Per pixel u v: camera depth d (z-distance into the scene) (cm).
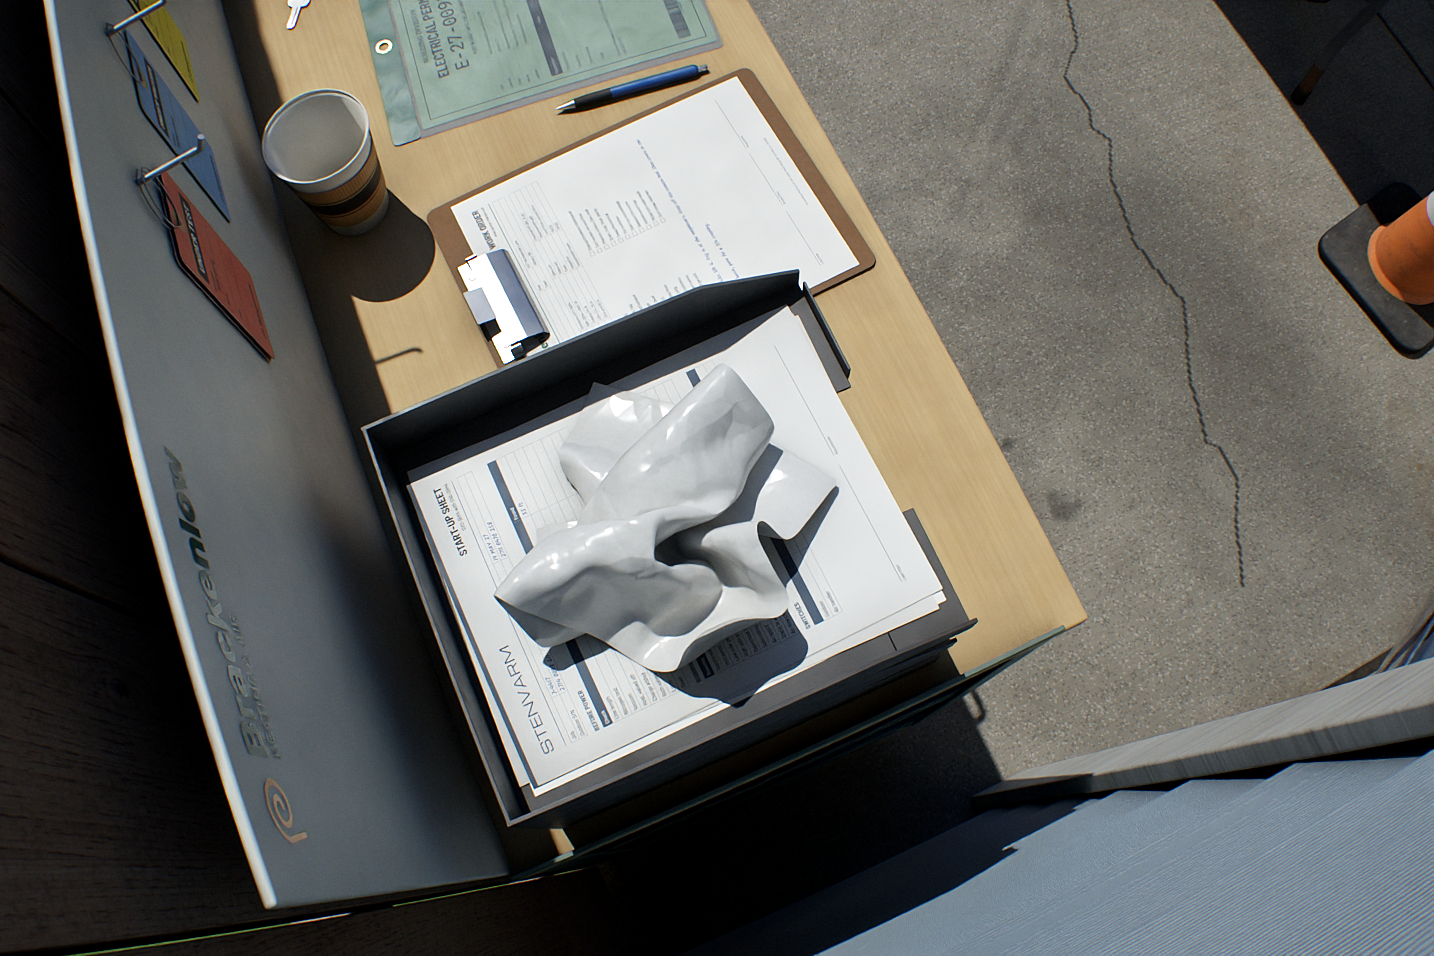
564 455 71.9
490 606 71.0
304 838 43.7
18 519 39.9
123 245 50.6
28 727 34.8
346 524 75.6
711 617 70.1
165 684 47.3
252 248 79.6
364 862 49.7
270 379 70.3
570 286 94.1
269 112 100.7
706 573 69.3
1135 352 185.2
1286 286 188.9
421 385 91.9
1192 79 202.5
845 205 96.5
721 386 69.1
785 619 70.6
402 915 65.6
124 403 44.3
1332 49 185.4
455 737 81.2
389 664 71.1
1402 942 28.2
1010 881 78.4
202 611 43.5
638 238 95.4
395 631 76.9
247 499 55.6
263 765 43.0
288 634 53.4
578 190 96.9
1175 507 176.9
